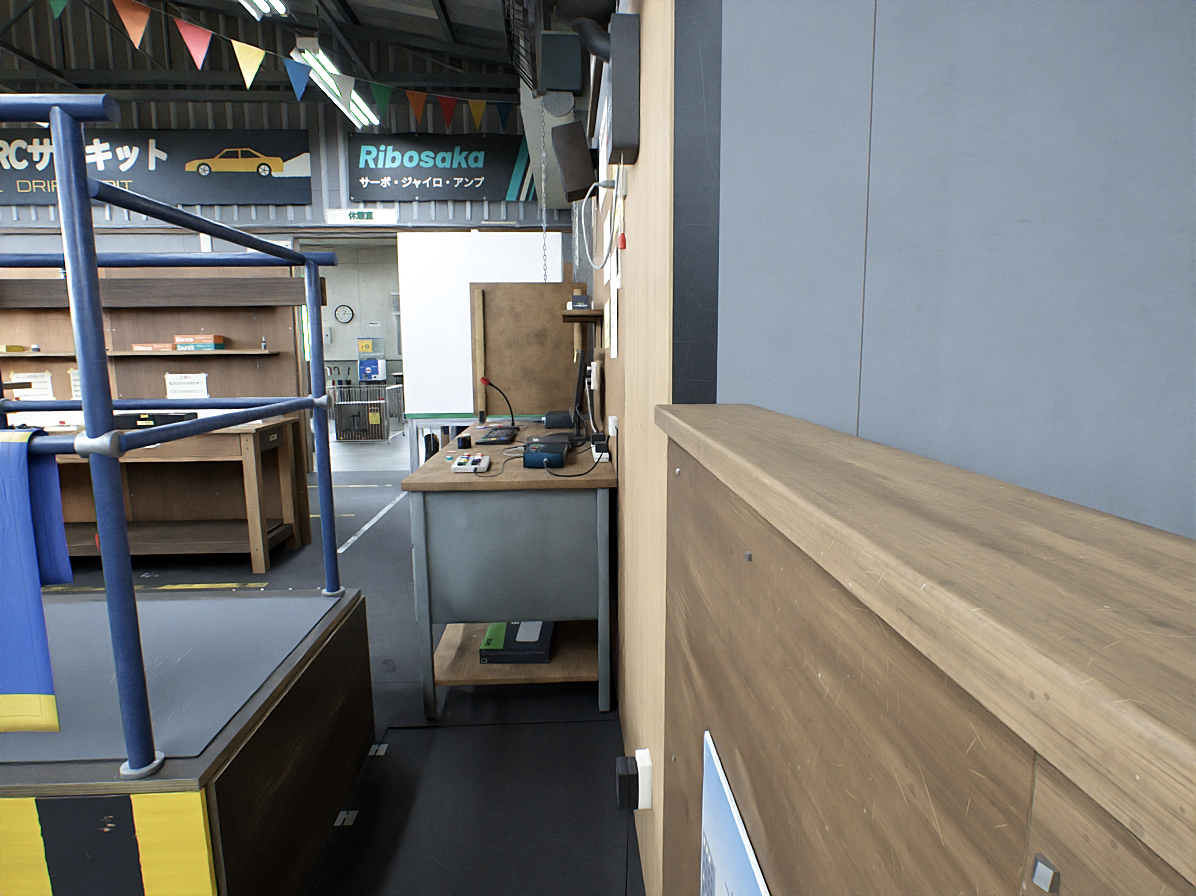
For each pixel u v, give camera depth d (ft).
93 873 2.989
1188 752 0.395
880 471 1.286
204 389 10.746
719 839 1.856
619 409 5.463
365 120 15.454
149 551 9.644
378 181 16.743
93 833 2.960
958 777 0.730
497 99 16.613
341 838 4.430
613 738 5.609
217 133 16.290
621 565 5.476
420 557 5.640
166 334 10.587
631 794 3.576
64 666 3.990
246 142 16.371
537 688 6.454
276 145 16.434
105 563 2.826
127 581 2.882
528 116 10.135
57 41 15.844
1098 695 0.464
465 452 7.076
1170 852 0.401
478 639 6.730
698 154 2.710
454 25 15.504
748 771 1.610
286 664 4.059
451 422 12.154
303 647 4.296
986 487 1.132
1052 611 0.596
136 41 9.670
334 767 4.596
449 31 15.224
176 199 16.448
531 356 9.838
